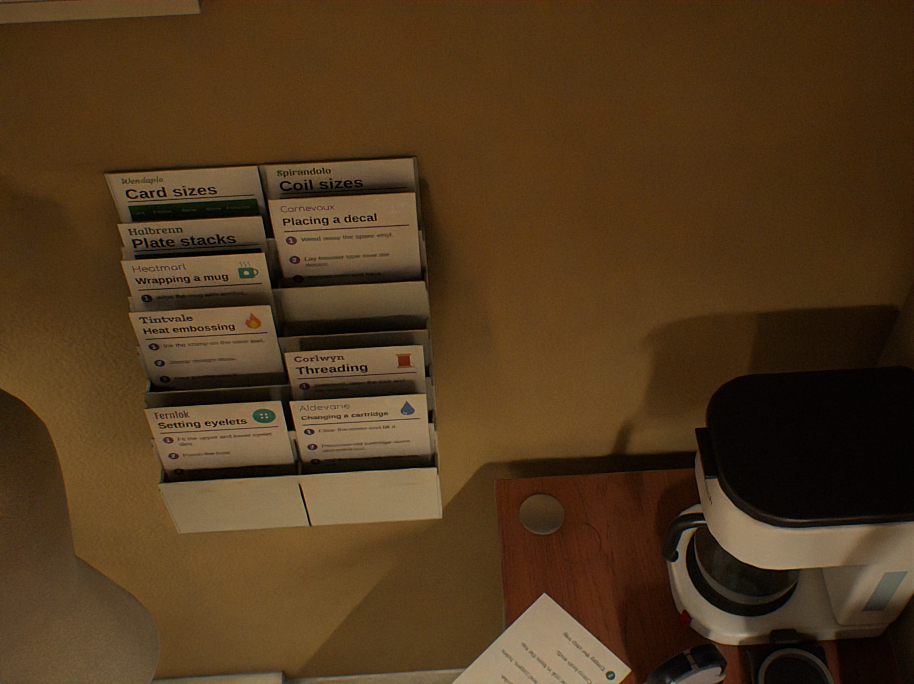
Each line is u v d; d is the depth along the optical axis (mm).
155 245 1158
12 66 1011
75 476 1552
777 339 1395
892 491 1161
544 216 1201
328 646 2051
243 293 1180
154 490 1593
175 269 1151
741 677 1370
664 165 1152
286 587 1855
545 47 1027
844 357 1433
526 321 1340
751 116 1106
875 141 1142
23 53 1000
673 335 1377
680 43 1032
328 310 1211
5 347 1323
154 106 1055
